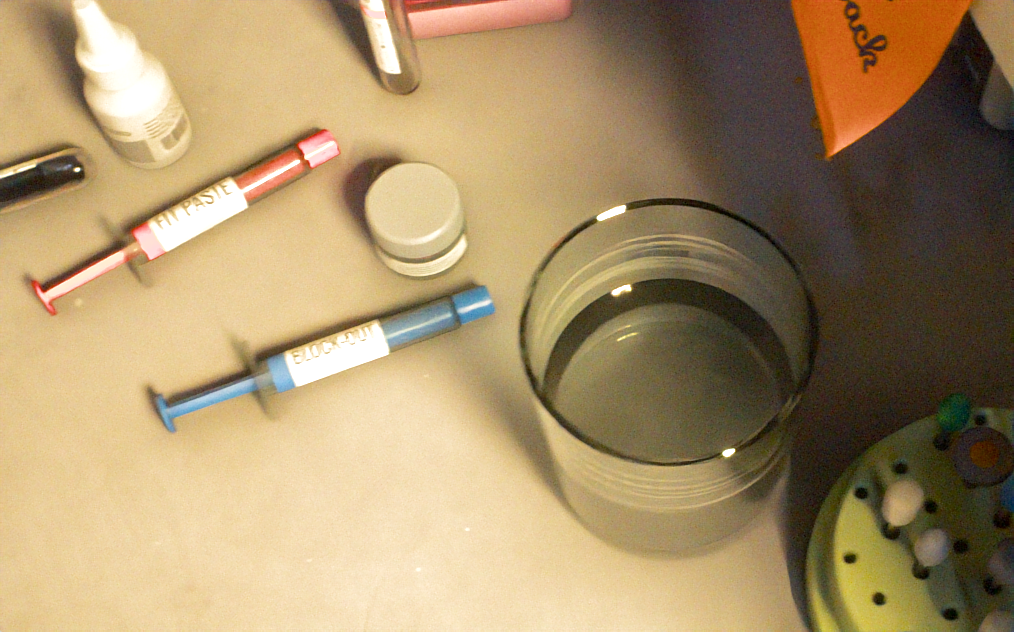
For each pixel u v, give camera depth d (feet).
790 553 1.452
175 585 1.460
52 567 1.471
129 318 1.578
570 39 1.702
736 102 1.661
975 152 1.625
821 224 1.596
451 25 1.689
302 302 1.579
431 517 1.479
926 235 1.587
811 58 1.168
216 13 1.733
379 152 1.650
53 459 1.517
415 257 1.539
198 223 1.588
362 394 1.535
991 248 1.578
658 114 1.658
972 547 1.343
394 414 1.524
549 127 1.656
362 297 1.579
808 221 1.598
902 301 1.557
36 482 1.508
